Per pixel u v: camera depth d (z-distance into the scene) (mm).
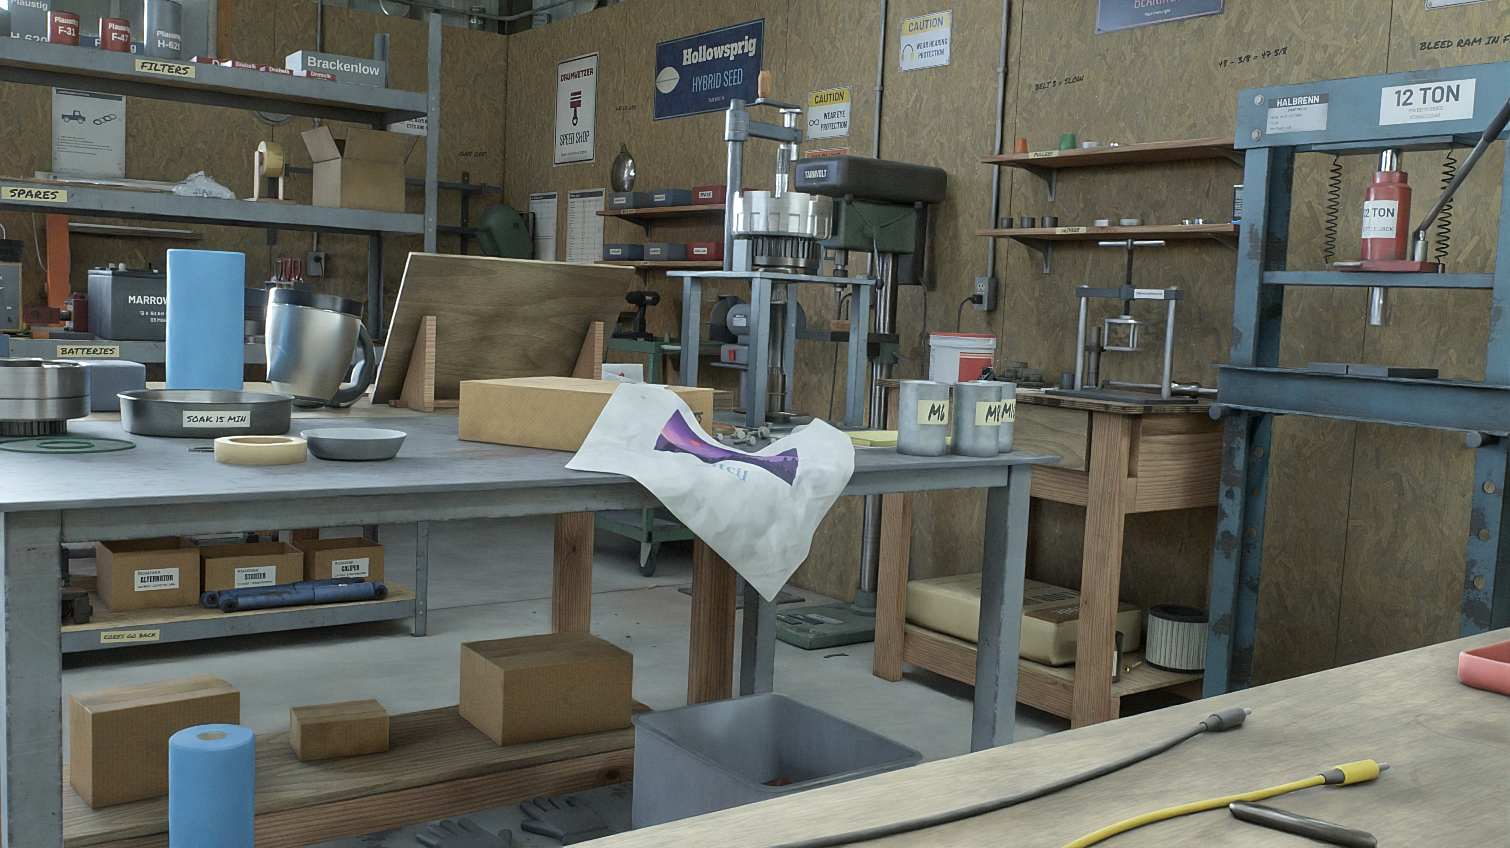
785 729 2466
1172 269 3772
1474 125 2713
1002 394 2123
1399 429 3252
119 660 3732
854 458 1948
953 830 557
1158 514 3825
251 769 1924
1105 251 3959
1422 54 3187
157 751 2194
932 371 3771
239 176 6329
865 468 1871
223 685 2301
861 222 4284
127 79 3877
